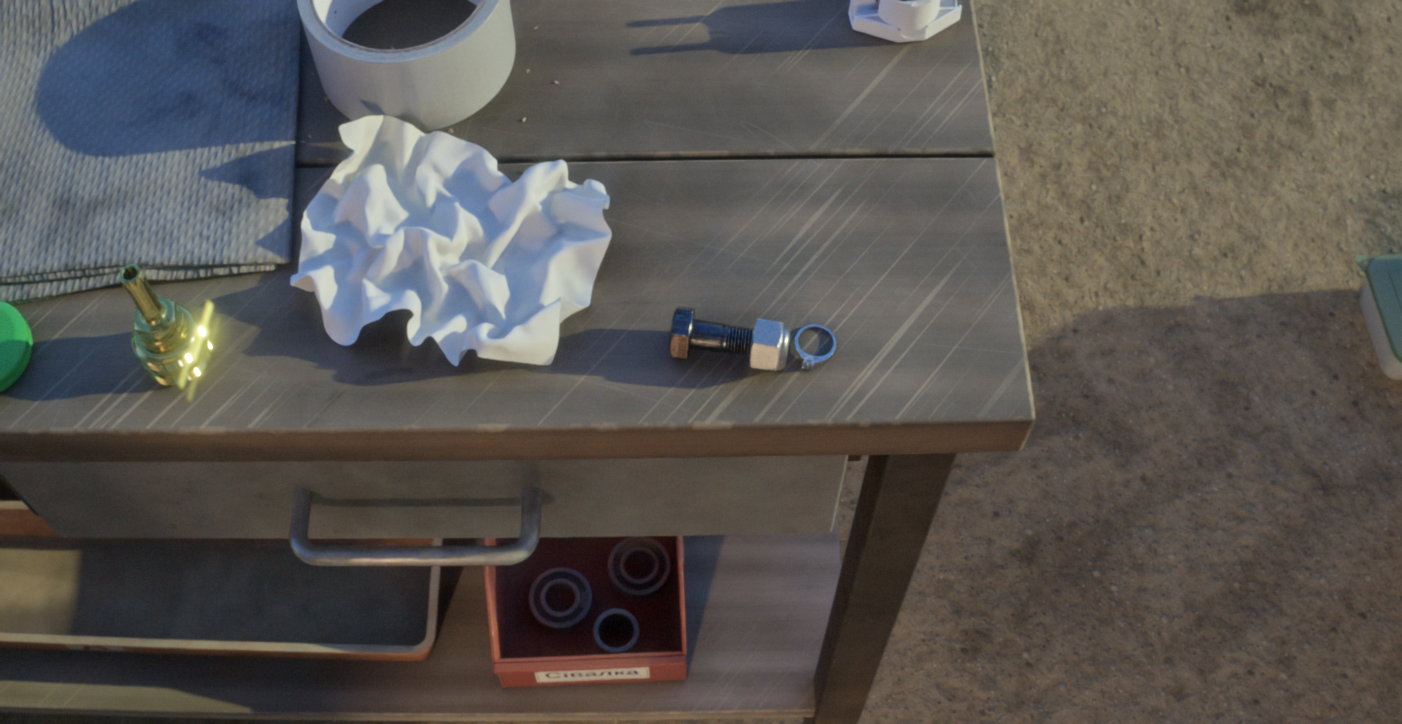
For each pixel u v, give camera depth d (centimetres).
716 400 68.4
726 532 82.3
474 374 69.0
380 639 122.0
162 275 71.2
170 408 68.1
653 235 72.8
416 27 79.5
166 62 77.7
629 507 79.0
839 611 100.2
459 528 81.3
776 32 79.3
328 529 81.3
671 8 80.1
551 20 79.7
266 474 74.9
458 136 75.9
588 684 120.5
